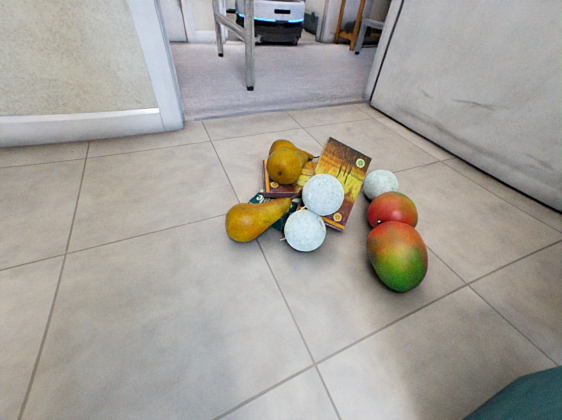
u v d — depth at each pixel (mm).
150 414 295
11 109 629
